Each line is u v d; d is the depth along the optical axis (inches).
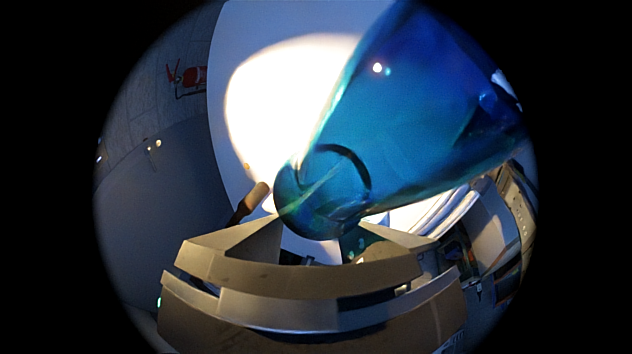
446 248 39.90
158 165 13.42
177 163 18.99
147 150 8.77
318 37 5.42
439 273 35.45
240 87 10.14
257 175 18.67
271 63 7.94
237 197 24.89
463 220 34.29
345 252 3.59
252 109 11.94
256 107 11.70
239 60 7.56
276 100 10.79
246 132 14.23
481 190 6.25
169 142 14.68
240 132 14.43
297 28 4.75
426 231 15.51
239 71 8.64
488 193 14.60
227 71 8.55
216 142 16.72
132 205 6.98
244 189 22.13
